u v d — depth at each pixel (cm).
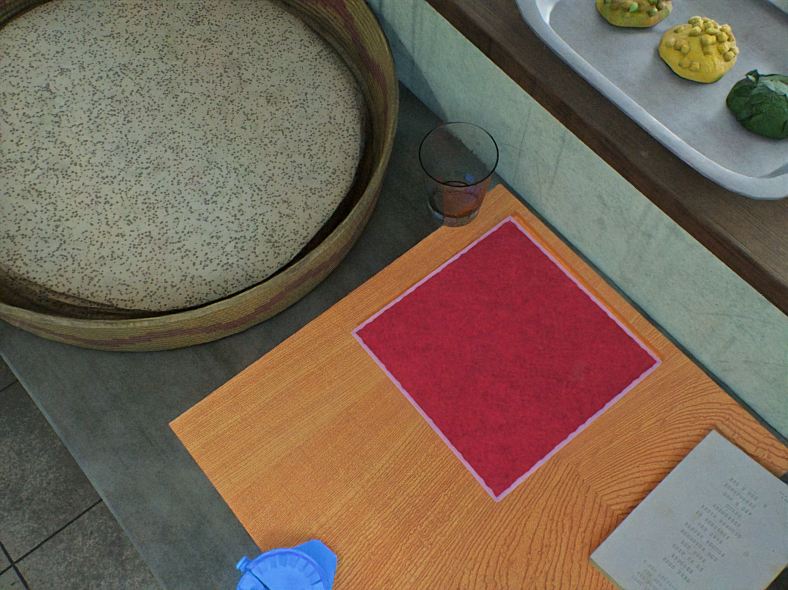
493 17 88.9
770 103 81.3
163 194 105.3
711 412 97.4
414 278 104.8
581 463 94.6
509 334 101.1
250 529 91.2
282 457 94.6
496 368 99.1
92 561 173.0
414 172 112.0
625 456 95.0
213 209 104.4
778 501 90.6
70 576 171.8
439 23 103.6
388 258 106.1
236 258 101.5
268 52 115.5
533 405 97.2
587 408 97.1
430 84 113.6
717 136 81.9
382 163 100.0
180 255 101.6
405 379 98.4
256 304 95.4
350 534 91.0
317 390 98.1
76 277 100.2
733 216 78.3
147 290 99.5
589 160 95.1
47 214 103.8
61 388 98.2
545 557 90.1
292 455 94.7
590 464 94.6
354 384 98.5
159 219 103.7
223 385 98.3
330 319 102.2
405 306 102.6
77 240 102.3
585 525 91.6
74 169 106.7
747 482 91.9
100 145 108.4
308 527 91.3
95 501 178.2
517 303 102.9
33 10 118.1
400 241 107.3
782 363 89.7
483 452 94.7
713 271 89.5
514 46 87.2
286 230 103.3
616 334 101.2
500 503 92.5
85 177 106.2
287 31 117.3
